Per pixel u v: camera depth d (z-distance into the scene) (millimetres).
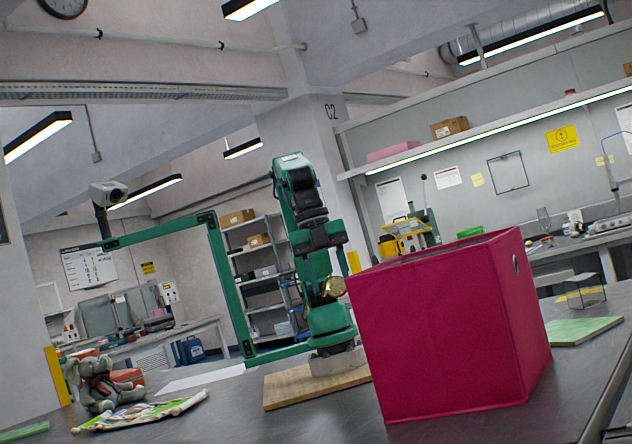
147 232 1821
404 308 1166
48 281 8890
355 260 4749
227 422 1591
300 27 4796
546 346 1279
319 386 1652
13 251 2650
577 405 985
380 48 4482
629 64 3508
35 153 6751
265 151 5041
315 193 1347
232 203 9973
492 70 4227
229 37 4420
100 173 6194
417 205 4631
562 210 4089
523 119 3885
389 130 4665
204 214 1837
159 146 5718
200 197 10100
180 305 10792
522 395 1084
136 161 5900
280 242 9234
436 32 4279
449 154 4451
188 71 4010
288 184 1357
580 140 3963
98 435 1817
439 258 1126
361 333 1212
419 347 1162
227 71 4318
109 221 10021
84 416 2219
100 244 1803
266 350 9458
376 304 1189
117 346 5492
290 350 1835
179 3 4082
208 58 4192
